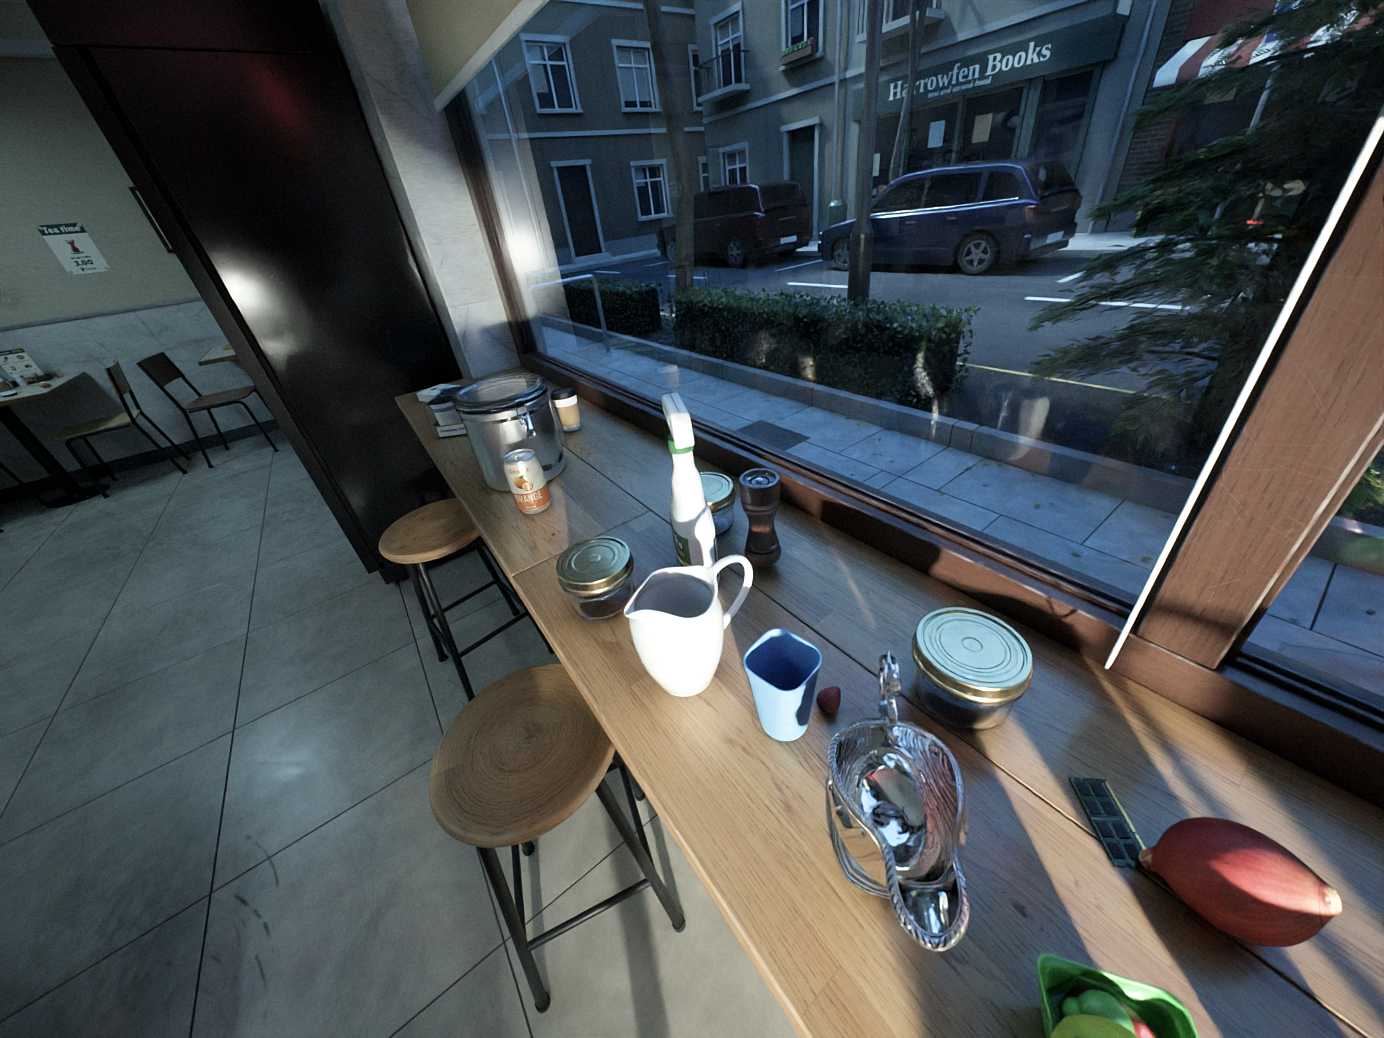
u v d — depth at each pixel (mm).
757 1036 879
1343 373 323
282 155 1466
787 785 454
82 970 1073
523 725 825
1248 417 367
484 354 1823
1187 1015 276
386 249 1694
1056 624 550
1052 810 413
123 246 3387
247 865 1221
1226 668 449
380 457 1915
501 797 724
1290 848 374
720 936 1004
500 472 988
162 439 3848
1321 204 1735
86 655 1975
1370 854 366
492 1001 957
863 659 564
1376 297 302
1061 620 544
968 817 415
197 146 1363
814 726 501
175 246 1405
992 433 2482
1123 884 366
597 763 752
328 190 1553
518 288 1678
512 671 1661
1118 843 387
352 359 1749
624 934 1023
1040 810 414
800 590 673
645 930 1025
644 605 558
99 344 3482
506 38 961
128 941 1110
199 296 3683
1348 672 1338
